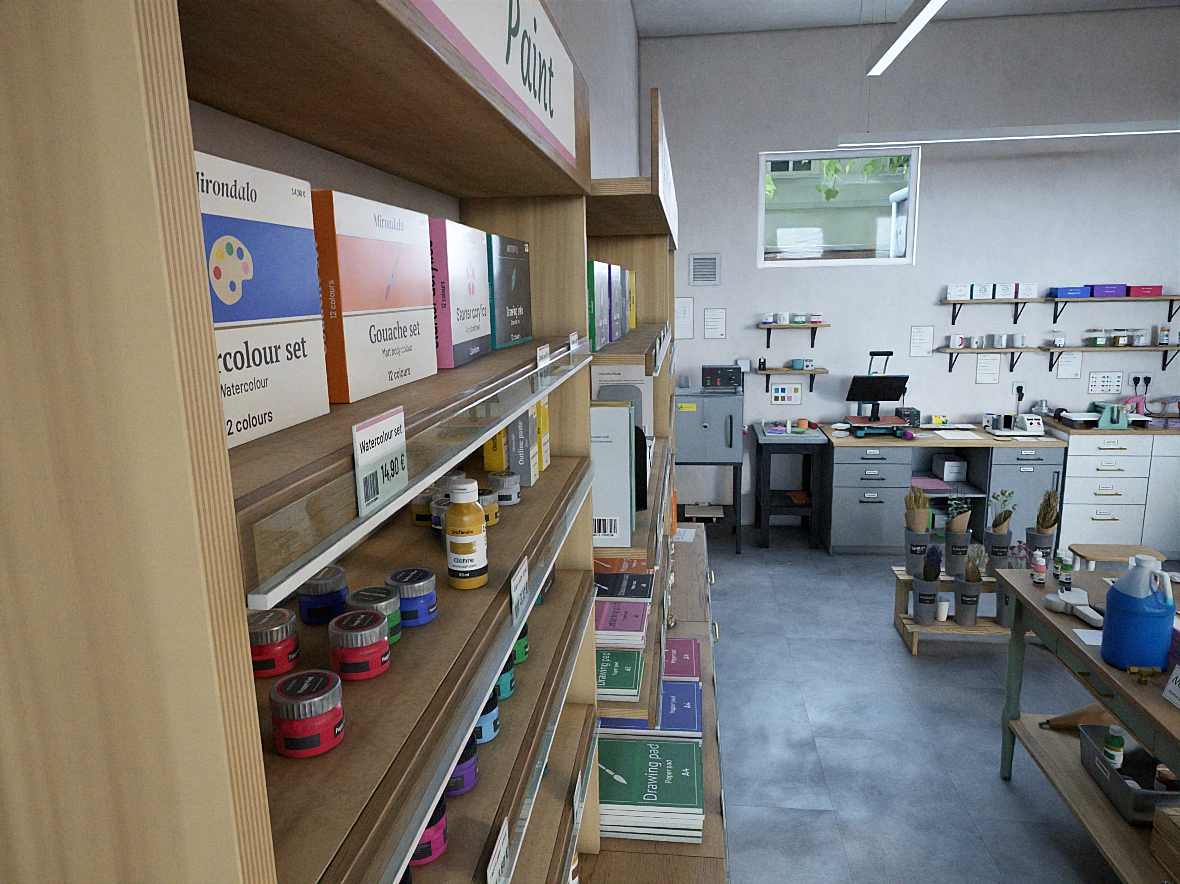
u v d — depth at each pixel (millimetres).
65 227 236
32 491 255
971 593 3841
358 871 373
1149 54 5134
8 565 261
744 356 5816
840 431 5419
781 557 5334
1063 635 2333
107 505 252
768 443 5380
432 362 697
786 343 5762
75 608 261
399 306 619
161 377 242
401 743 465
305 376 459
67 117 229
